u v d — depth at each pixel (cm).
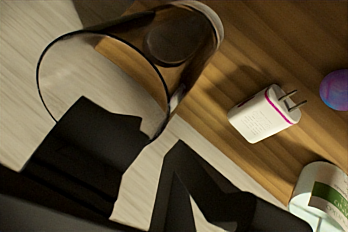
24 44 39.9
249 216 11.5
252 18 37.8
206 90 42.7
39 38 41.5
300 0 35.6
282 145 42.7
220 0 38.0
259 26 37.9
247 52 39.4
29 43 40.3
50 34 42.7
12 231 6.6
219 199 13.2
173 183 16.5
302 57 37.9
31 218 6.6
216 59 40.8
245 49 39.4
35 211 6.5
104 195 9.5
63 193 8.9
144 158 39.6
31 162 9.0
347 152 40.6
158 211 16.0
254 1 37.0
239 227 11.6
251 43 38.9
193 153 16.9
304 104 39.9
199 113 44.3
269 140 42.9
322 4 35.1
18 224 6.6
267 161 44.2
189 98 43.9
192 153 16.8
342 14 35.0
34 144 33.8
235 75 40.9
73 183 9.2
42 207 6.5
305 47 37.3
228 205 12.6
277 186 45.2
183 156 17.1
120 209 34.7
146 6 40.7
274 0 36.4
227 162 46.0
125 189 36.2
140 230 6.9
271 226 11.5
